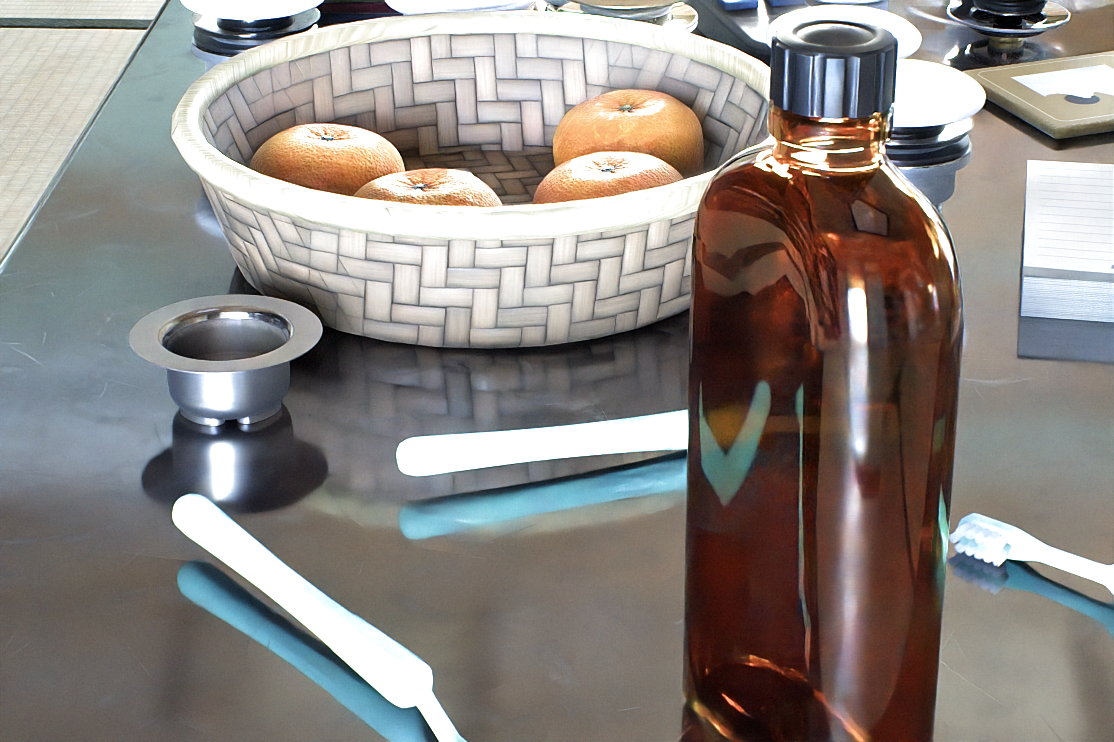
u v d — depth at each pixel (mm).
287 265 969
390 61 1135
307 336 910
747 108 1072
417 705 728
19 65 2392
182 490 863
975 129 1198
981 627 780
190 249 1062
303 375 948
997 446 893
